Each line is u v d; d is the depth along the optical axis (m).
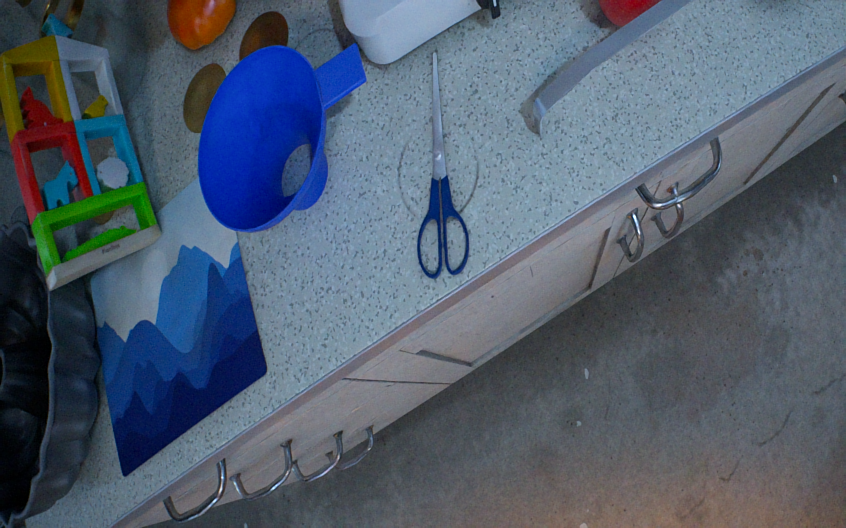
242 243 0.427
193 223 0.427
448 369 0.963
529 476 1.260
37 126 0.284
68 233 0.425
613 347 1.314
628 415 1.288
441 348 0.796
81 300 0.374
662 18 0.402
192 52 0.459
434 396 1.287
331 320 0.418
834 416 1.291
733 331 1.325
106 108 0.383
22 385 0.325
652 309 1.331
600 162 0.443
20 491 0.336
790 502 1.255
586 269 0.952
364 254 0.427
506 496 1.251
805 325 1.330
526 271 0.644
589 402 1.292
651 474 1.265
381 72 0.454
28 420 0.382
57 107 0.313
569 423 1.283
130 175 0.398
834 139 1.419
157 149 0.441
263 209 0.380
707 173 0.561
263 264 0.424
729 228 1.369
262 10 0.466
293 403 0.416
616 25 0.465
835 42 0.469
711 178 0.562
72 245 0.423
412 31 0.420
